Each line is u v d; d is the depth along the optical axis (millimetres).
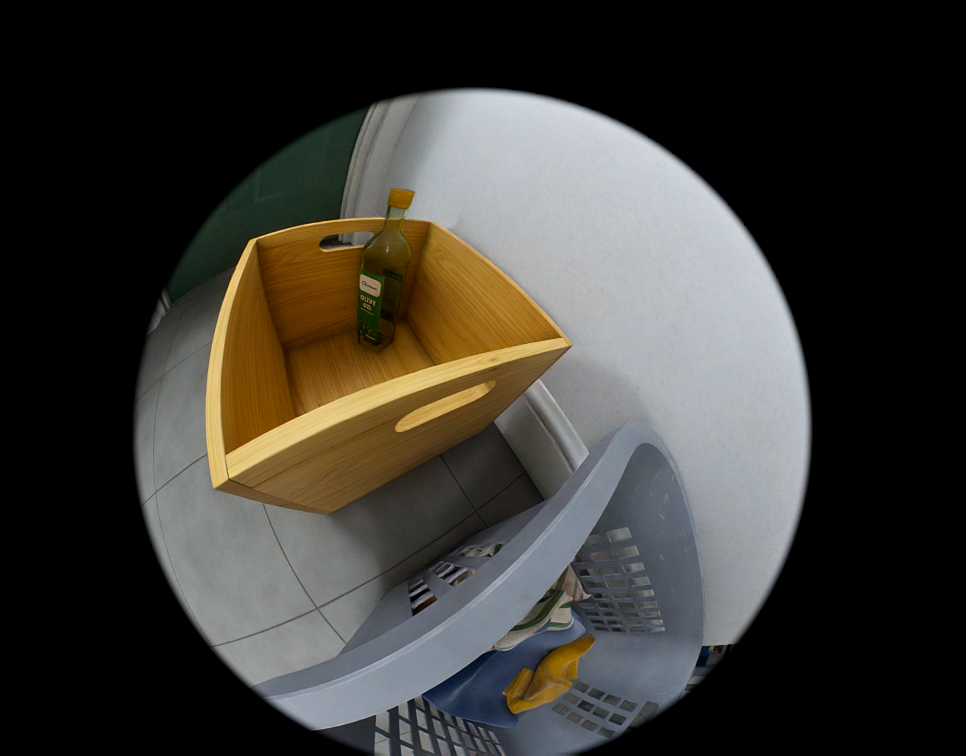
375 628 98
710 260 70
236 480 54
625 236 130
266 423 122
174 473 108
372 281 238
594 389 255
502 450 404
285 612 147
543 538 65
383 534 266
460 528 313
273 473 74
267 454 63
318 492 140
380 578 236
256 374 121
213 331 216
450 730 112
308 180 213
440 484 331
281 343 270
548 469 357
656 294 141
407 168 258
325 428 79
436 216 301
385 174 311
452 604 52
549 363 217
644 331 172
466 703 132
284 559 186
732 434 117
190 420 156
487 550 160
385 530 269
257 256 116
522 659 226
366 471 175
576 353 255
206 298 207
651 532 171
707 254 69
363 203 381
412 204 323
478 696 155
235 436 66
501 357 141
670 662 102
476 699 147
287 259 159
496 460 390
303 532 216
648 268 132
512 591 53
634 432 125
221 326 63
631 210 103
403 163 252
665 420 189
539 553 62
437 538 293
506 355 144
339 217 427
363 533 255
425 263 302
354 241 505
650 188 66
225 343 64
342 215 412
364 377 342
